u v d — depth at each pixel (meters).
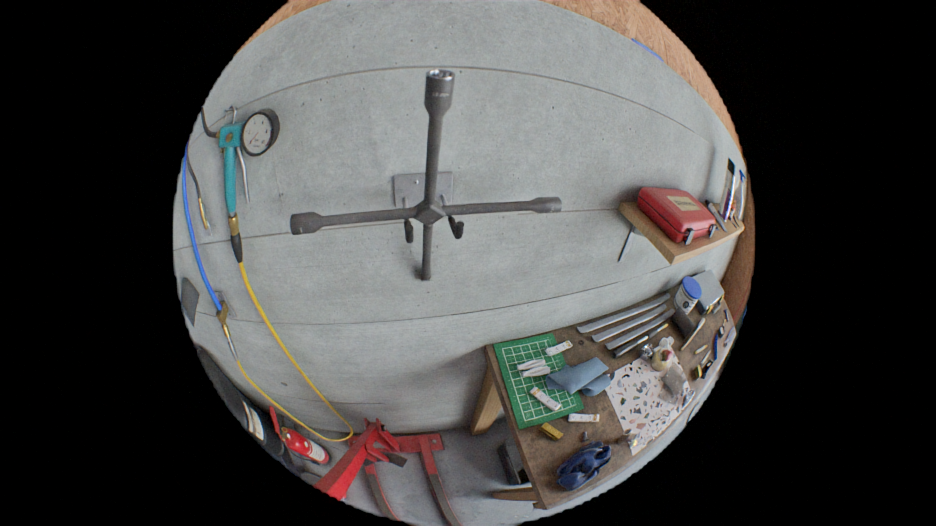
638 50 0.350
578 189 0.515
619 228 0.610
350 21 0.261
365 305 0.562
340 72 0.309
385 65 0.322
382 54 0.311
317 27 0.247
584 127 0.441
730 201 0.532
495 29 0.318
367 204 0.438
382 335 0.629
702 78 0.463
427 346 0.689
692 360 0.594
